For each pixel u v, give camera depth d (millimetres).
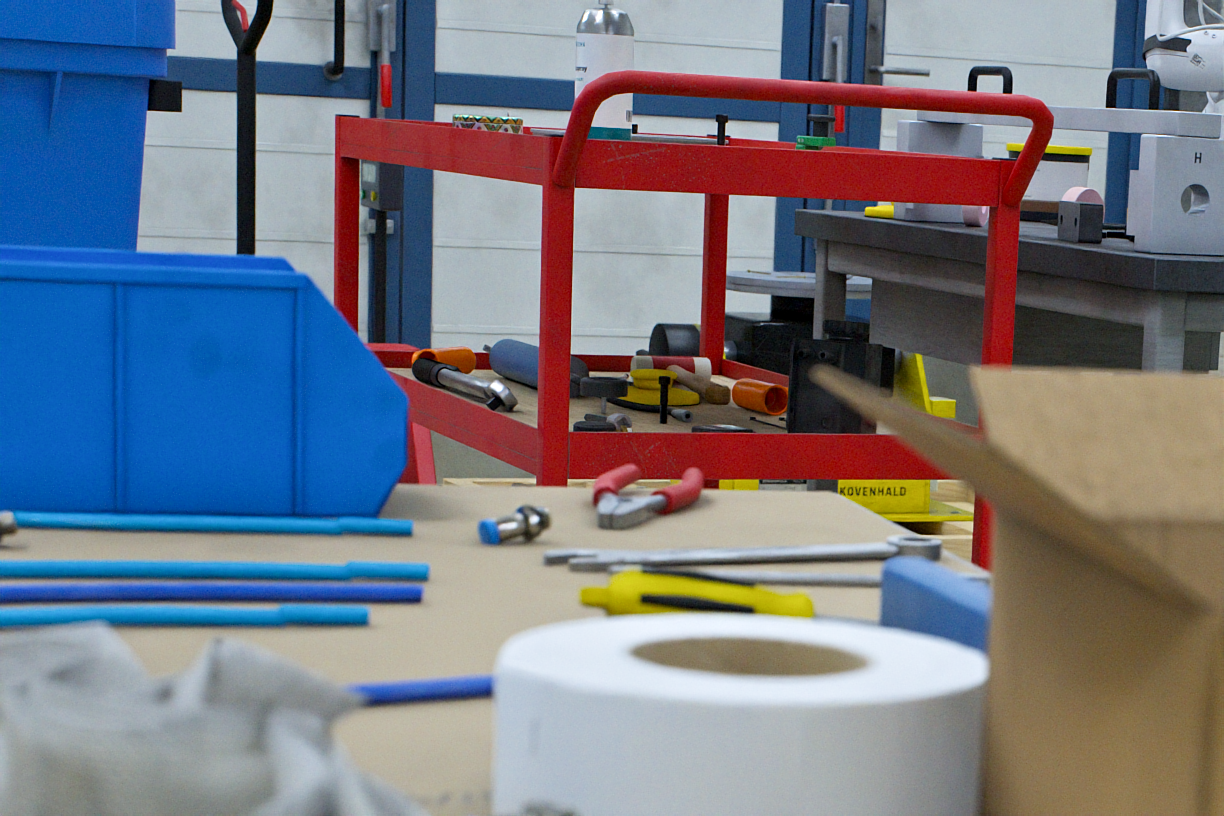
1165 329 3709
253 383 1594
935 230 4223
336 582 1415
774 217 7416
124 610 1266
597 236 7231
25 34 2759
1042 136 3547
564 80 7116
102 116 2855
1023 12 7593
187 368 1582
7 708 774
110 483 1581
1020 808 899
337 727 1095
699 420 3916
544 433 3450
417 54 6952
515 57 7058
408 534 1570
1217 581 954
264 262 1716
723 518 1713
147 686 813
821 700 913
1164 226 3751
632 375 4102
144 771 756
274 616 1288
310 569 1411
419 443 5605
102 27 2811
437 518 1646
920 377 6038
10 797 781
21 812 779
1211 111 4194
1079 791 843
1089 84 7713
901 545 1585
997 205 3638
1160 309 3701
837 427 3715
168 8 2870
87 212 2867
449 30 6979
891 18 7443
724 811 912
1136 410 980
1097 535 731
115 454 1579
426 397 3910
